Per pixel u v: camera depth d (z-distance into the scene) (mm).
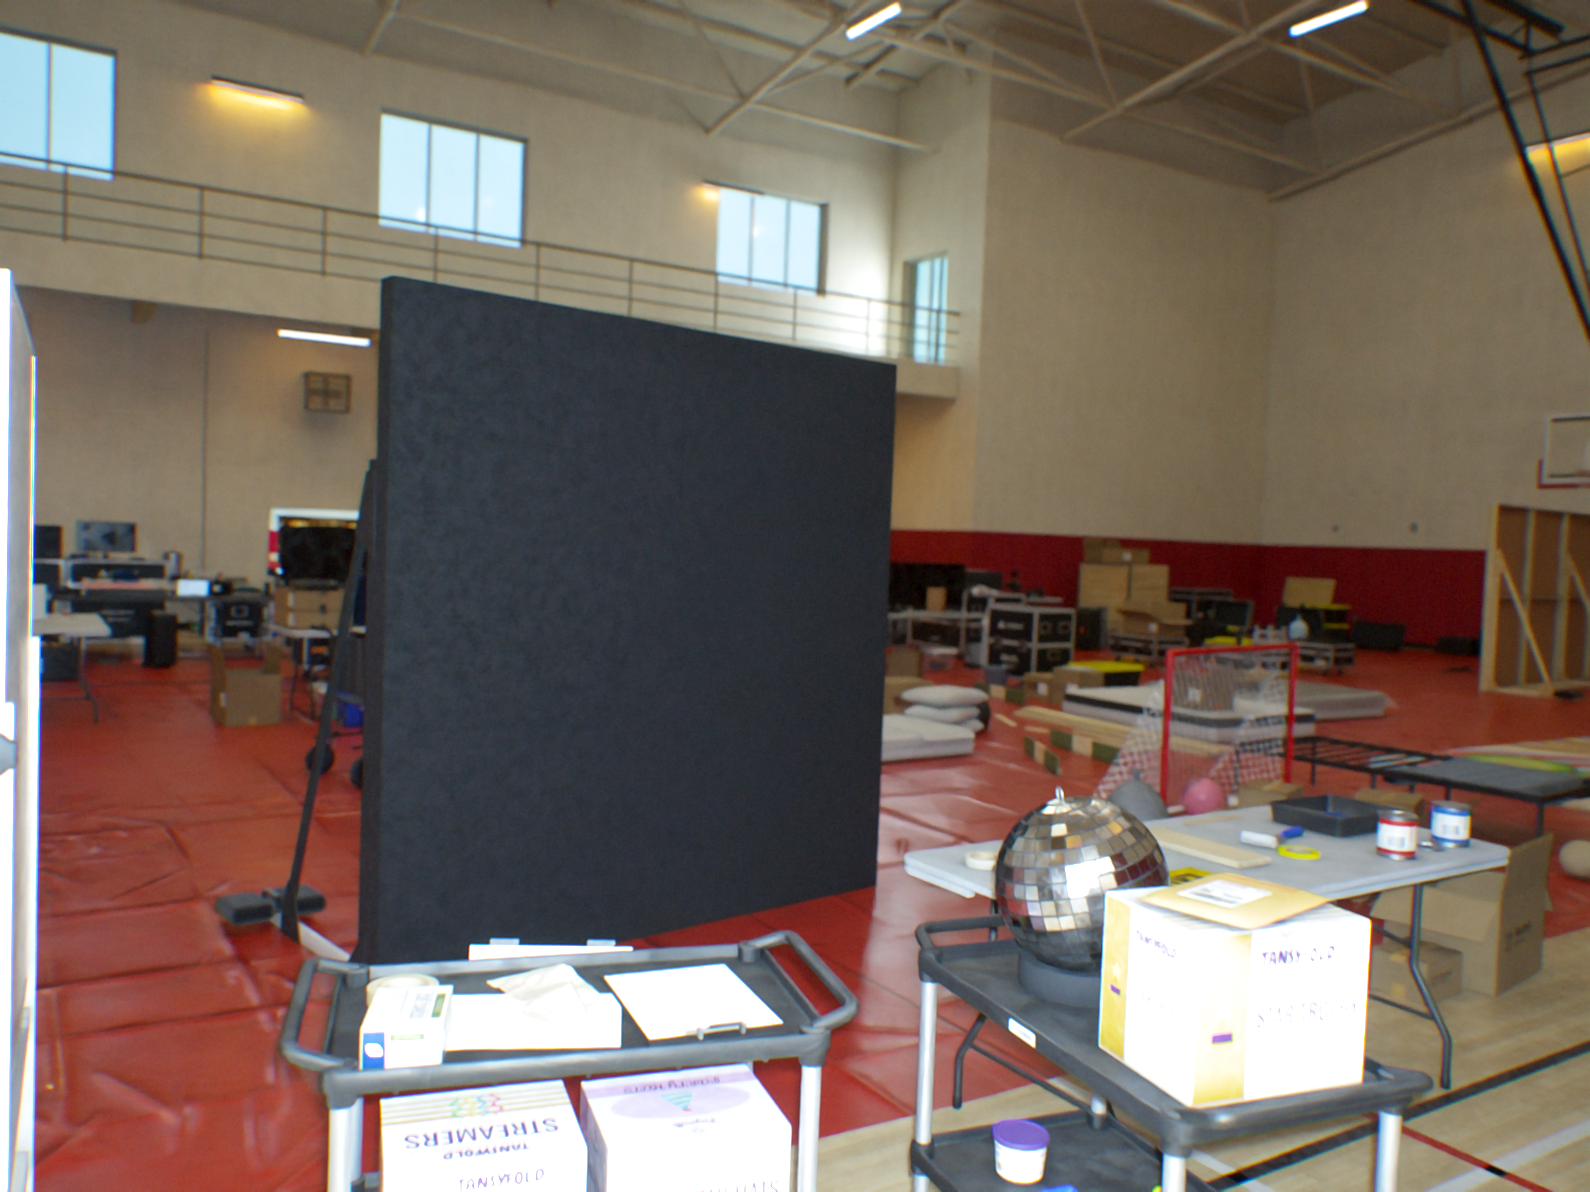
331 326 19071
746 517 5219
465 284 20144
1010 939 2353
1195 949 1703
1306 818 3997
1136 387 24629
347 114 19032
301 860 4771
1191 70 20712
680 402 4960
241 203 18304
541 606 4589
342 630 4462
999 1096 3651
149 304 16046
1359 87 25079
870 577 5731
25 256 15033
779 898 5460
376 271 19386
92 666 13285
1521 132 22422
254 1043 3828
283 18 18477
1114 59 23529
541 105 20665
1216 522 26127
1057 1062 1856
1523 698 15416
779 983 2128
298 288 16710
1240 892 1839
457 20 19850
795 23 21790
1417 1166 3320
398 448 4191
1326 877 3410
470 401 4356
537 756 4611
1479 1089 3823
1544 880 4963
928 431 23624
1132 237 24347
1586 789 7191
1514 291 22498
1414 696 15179
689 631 5051
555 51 19335
